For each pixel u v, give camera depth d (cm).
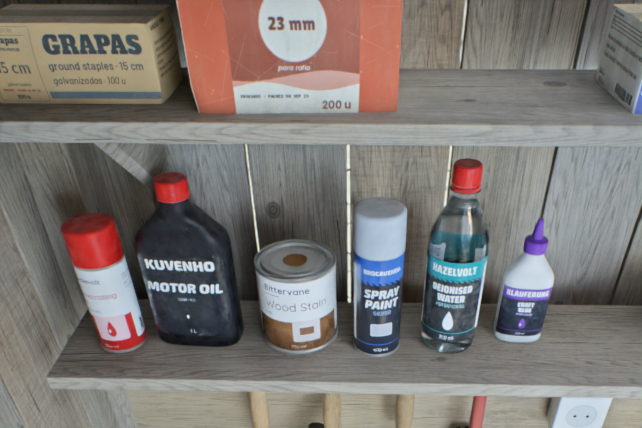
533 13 74.5
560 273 98.7
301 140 59.6
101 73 61.0
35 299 86.2
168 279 78.9
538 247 77.1
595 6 73.8
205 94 59.4
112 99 62.6
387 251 73.7
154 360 84.2
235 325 84.4
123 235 96.2
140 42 59.0
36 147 80.4
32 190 84.4
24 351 83.7
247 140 59.8
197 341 85.5
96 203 89.2
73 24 58.1
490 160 86.7
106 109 61.7
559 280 99.6
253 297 103.4
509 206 91.3
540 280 79.8
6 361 79.6
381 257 74.1
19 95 62.6
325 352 85.4
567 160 86.4
